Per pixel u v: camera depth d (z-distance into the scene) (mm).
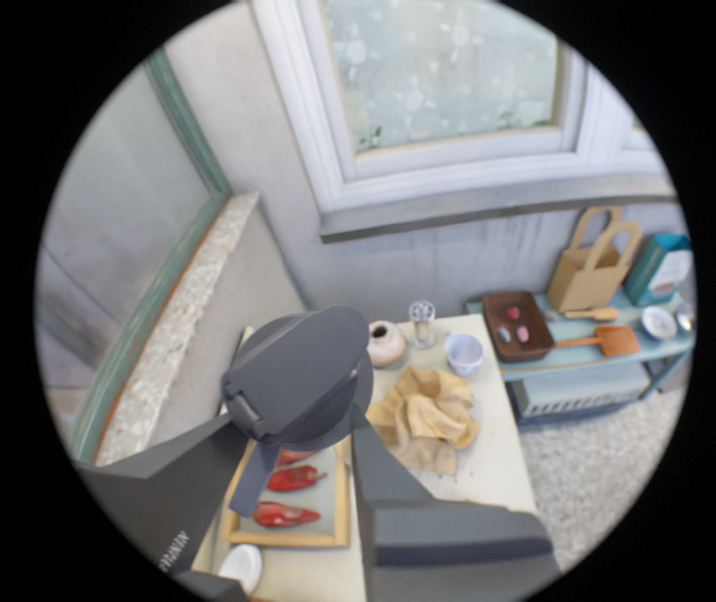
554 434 1092
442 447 411
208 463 87
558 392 948
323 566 361
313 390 88
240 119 597
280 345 90
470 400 401
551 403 954
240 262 651
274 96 565
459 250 879
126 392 369
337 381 90
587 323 894
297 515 397
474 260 909
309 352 91
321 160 719
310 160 717
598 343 838
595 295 865
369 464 75
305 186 724
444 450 410
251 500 118
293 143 653
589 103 584
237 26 457
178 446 80
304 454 458
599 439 1034
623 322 865
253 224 731
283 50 531
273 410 85
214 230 617
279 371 88
